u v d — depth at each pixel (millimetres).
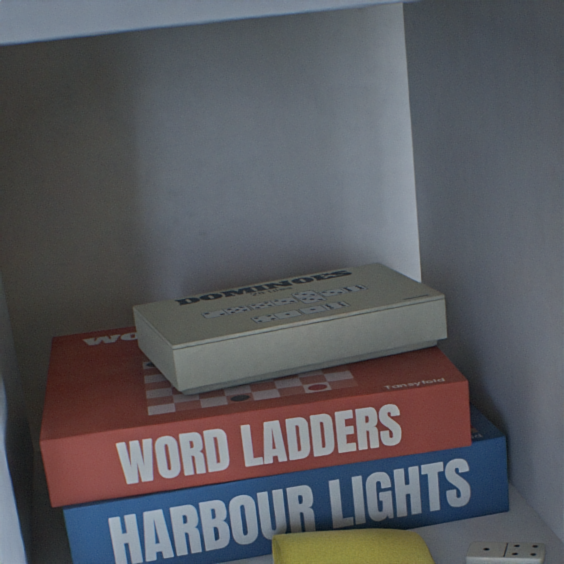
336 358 871
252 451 821
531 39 740
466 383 829
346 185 1086
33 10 592
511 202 822
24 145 1021
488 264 892
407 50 1009
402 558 800
